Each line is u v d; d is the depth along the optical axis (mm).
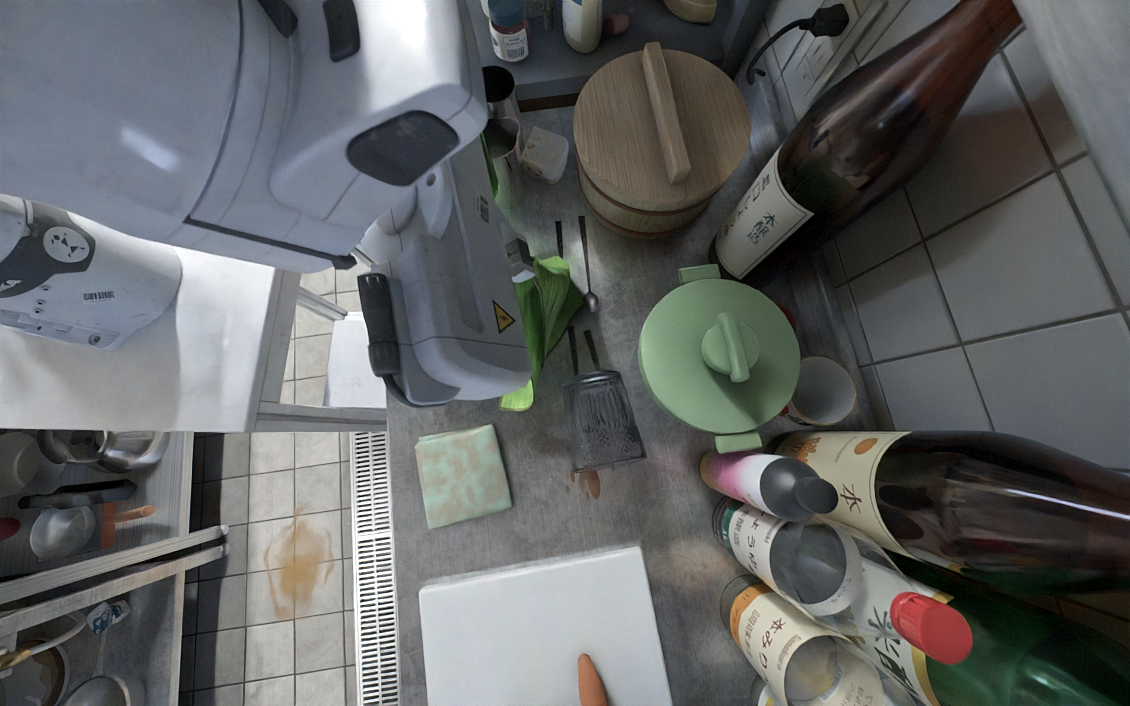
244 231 122
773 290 548
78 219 434
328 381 1130
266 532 1280
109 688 1032
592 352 525
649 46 461
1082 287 262
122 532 1123
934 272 362
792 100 516
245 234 122
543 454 503
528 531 484
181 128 96
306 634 1217
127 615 1074
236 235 122
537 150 556
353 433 1345
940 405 373
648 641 442
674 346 400
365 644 1260
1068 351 274
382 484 1310
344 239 142
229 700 1182
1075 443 277
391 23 108
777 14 521
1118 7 67
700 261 558
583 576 457
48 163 89
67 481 1154
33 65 78
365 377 1131
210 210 111
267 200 117
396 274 177
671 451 503
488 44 608
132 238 484
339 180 121
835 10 404
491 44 608
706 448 504
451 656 440
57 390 489
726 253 499
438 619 448
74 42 81
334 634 1216
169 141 96
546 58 602
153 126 93
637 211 484
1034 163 277
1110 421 258
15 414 483
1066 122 258
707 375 393
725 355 366
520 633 445
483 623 447
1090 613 283
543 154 555
